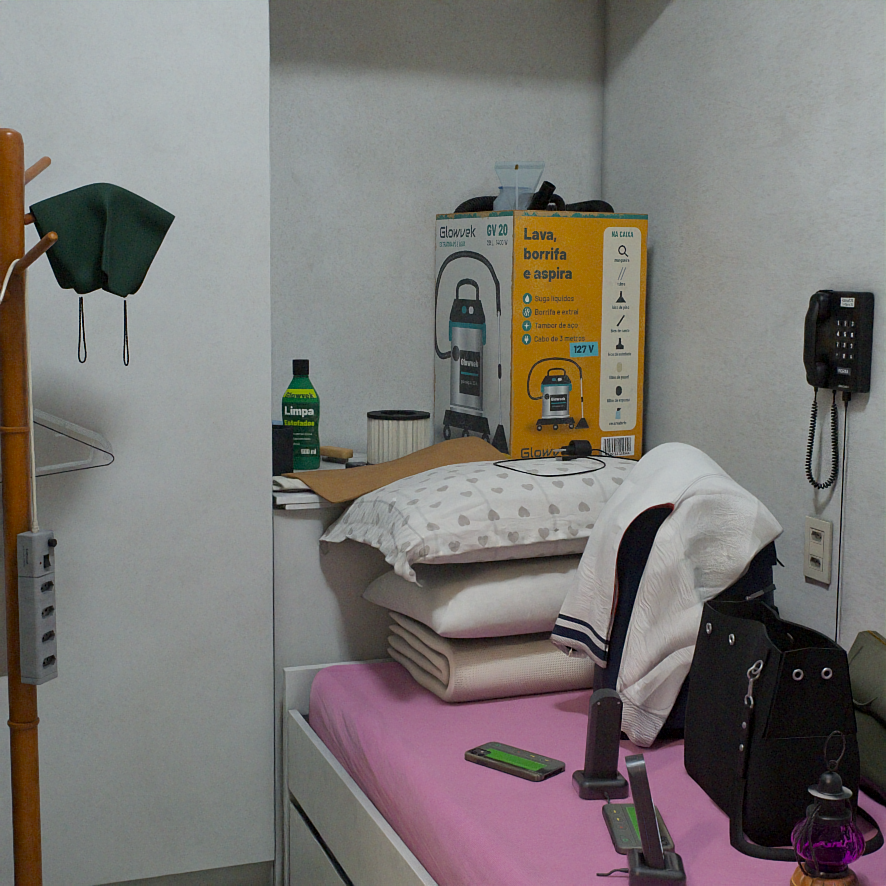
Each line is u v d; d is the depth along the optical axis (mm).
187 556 2689
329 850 2612
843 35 2571
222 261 2642
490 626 2452
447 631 2411
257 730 2781
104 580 2639
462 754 2245
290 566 2784
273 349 3286
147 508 2651
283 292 3278
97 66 2521
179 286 2620
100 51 2520
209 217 2624
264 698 2778
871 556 2547
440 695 2520
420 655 2630
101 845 2700
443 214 3284
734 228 2944
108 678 2665
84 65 2513
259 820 2806
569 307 3095
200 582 2704
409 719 2416
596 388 3155
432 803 2050
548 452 3114
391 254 3357
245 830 2798
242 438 2698
